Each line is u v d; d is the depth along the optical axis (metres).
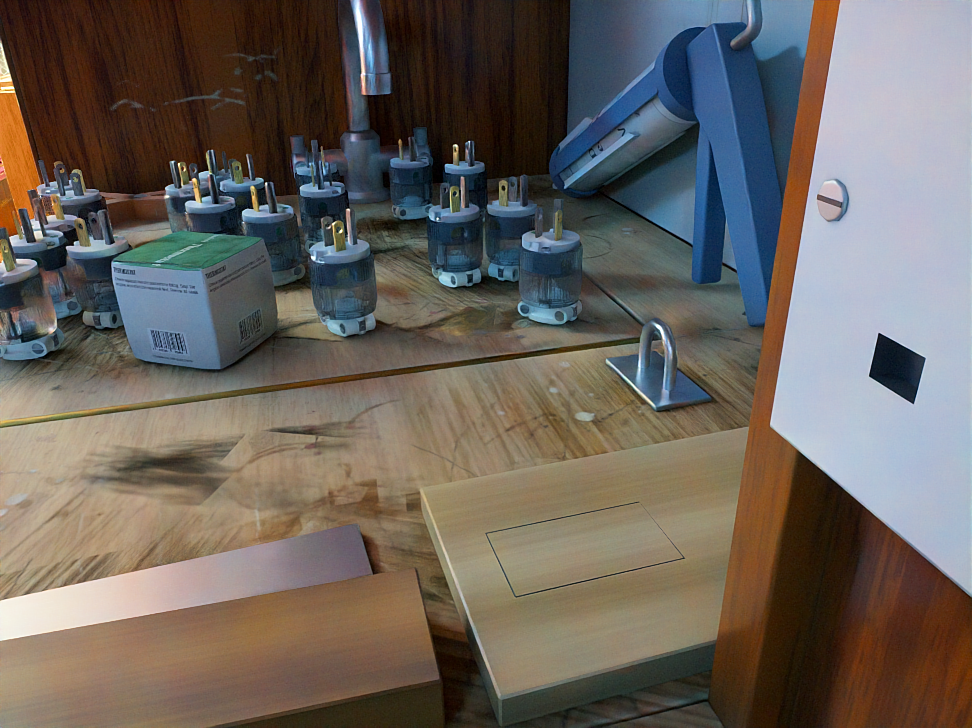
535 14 0.756
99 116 0.699
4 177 3.193
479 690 0.216
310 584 0.251
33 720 0.187
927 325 0.098
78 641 0.210
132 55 0.685
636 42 0.631
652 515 0.267
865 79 0.103
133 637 0.211
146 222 0.687
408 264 0.561
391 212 0.697
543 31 0.765
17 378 0.405
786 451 0.159
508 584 0.237
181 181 0.587
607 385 0.381
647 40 0.612
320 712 0.190
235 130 0.733
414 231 0.639
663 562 0.244
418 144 0.738
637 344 0.424
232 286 0.401
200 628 0.213
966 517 0.096
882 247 0.104
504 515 0.269
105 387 0.393
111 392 0.387
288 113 0.738
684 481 0.285
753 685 0.186
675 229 0.607
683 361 0.403
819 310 0.118
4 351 0.422
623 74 0.663
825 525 0.167
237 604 0.221
